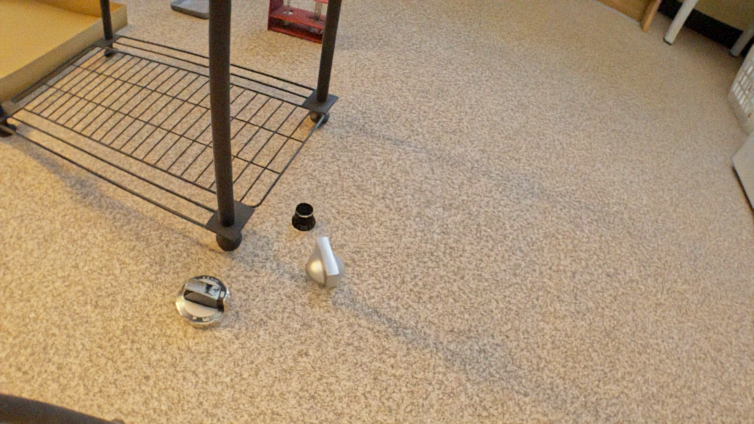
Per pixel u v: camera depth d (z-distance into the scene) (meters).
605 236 0.650
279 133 0.615
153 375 0.402
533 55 1.014
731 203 0.815
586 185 0.722
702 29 1.820
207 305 0.455
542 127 0.807
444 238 0.588
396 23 0.974
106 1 0.659
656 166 0.823
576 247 0.622
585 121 0.862
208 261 0.502
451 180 0.662
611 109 0.931
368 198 0.609
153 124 0.586
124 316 0.434
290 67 0.782
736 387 0.504
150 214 0.526
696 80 1.297
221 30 0.329
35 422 0.242
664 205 0.741
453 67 0.884
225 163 0.430
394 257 0.554
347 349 0.466
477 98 0.823
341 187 0.613
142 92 0.677
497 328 0.514
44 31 0.765
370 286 0.522
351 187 0.616
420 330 0.496
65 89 0.655
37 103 0.621
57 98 0.587
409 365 0.467
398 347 0.478
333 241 0.553
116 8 0.797
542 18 1.221
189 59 0.757
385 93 0.776
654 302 0.581
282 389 0.425
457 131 0.742
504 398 0.457
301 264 0.524
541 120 0.822
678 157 0.877
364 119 0.717
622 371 0.498
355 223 0.577
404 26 0.971
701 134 1.002
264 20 0.891
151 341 0.424
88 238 0.483
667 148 0.888
